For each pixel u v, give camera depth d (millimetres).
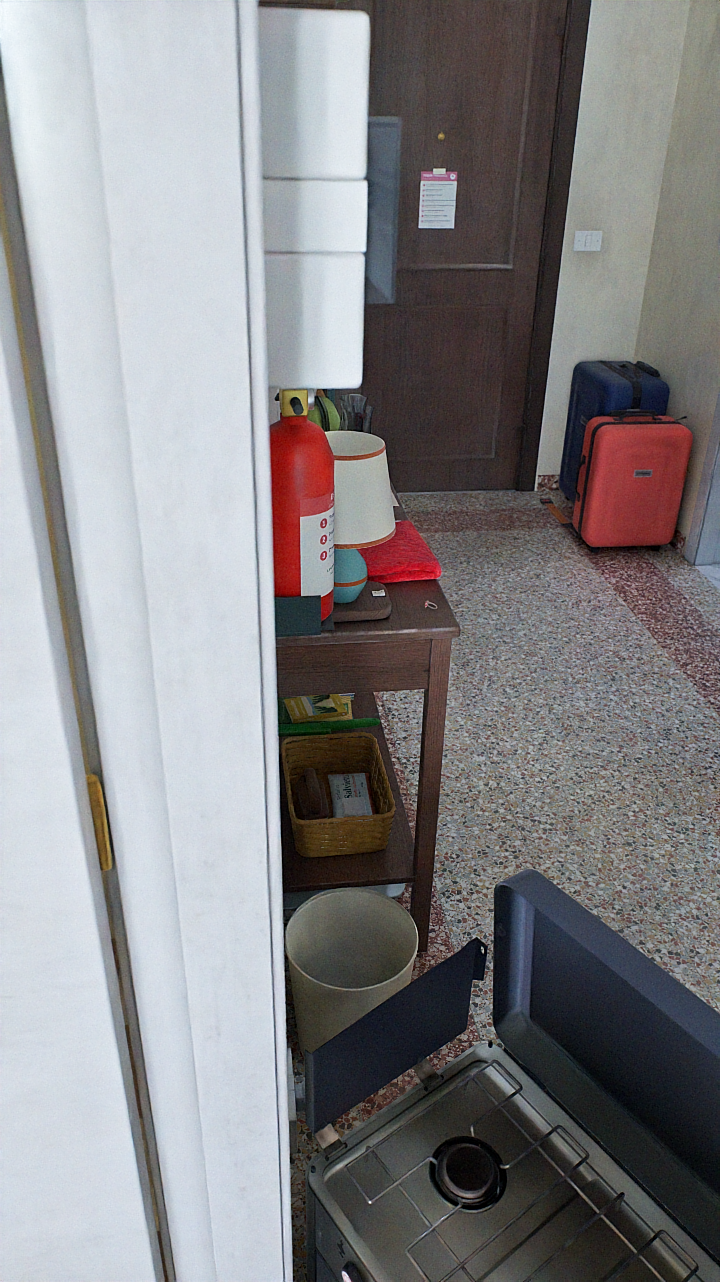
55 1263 901
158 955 791
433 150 3709
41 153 493
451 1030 1230
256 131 496
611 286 4060
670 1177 1087
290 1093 1329
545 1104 1179
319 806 1975
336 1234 1061
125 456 579
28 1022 735
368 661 1620
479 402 4239
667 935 2045
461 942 2017
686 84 3632
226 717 667
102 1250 901
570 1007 1160
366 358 4074
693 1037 900
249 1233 990
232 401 558
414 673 1645
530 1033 1253
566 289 4041
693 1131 1045
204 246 514
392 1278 1017
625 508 3735
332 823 1878
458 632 1596
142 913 766
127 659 648
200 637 633
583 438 4060
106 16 457
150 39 464
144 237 508
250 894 753
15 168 500
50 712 599
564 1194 1100
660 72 3675
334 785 2091
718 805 2438
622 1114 1151
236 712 666
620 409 3796
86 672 655
